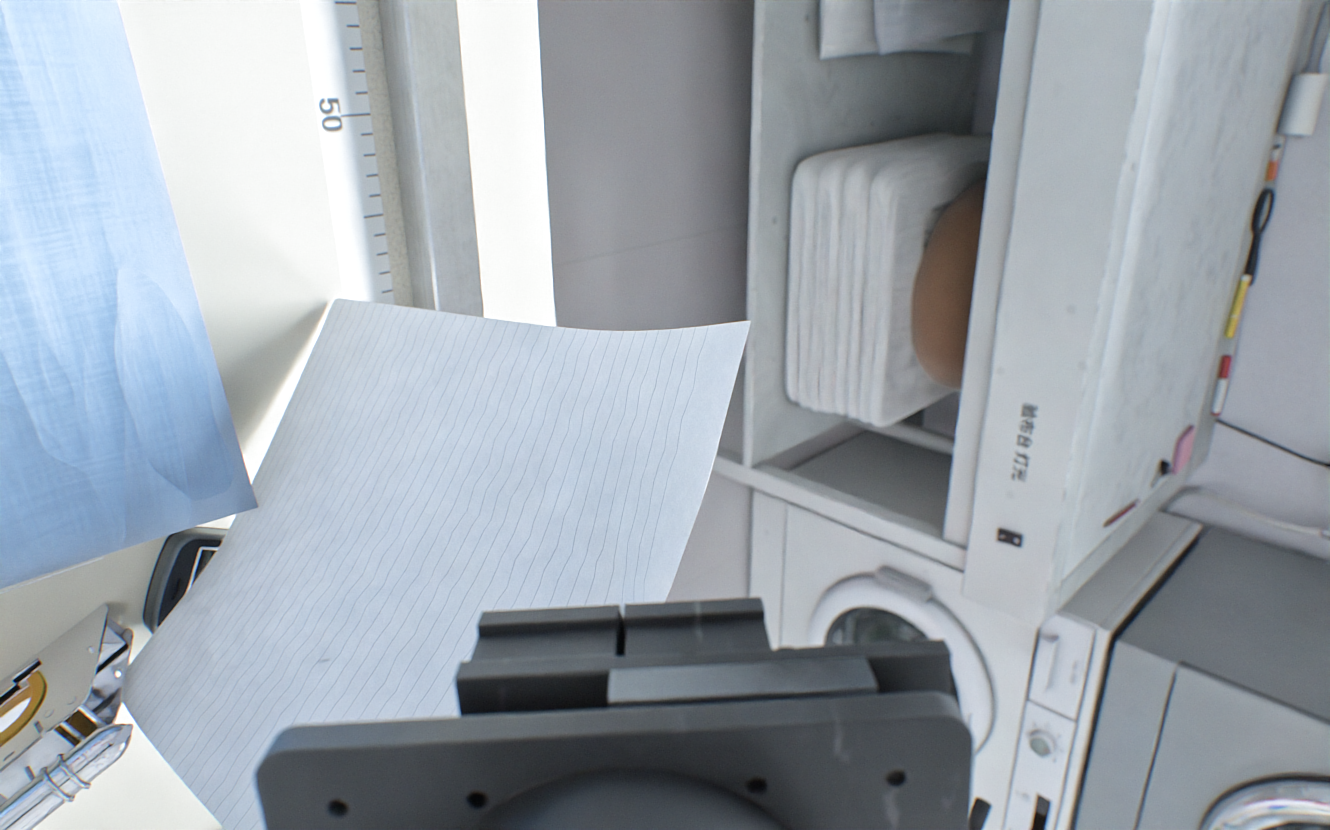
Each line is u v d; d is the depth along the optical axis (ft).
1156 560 6.200
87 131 1.037
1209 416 6.306
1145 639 5.390
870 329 5.451
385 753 0.420
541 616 0.536
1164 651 5.284
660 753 0.424
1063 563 4.746
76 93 1.022
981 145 5.737
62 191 1.026
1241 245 5.681
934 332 5.389
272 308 1.464
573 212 5.226
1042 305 4.269
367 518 1.222
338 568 1.200
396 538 1.168
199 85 1.302
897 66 6.034
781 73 5.211
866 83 5.833
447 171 1.535
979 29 5.690
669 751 0.423
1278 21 4.927
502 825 0.411
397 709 1.009
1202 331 5.559
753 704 0.437
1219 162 4.859
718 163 5.996
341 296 1.545
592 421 1.027
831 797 0.434
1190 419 5.942
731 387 0.822
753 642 0.511
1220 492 6.705
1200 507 6.832
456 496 1.141
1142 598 5.860
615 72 5.174
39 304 1.026
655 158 5.577
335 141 1.465
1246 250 5.795
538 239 1.815
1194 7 3.958
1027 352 4.386
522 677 0.470
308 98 1.417
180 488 1.255
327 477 1.328
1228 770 5.141
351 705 1.048
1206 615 5.609
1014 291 4.343
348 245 1.528
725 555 7.269
